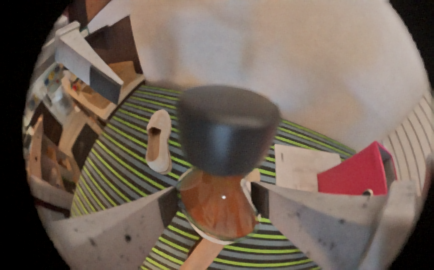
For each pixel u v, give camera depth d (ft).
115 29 0.924
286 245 0.776
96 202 0.652
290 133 1.562
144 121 1.388
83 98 1.425
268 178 1.185
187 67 1.658
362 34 0.377
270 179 1.181
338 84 1.085
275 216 0.174
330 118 1.572
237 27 1.015
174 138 1.313
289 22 0.784
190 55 1.466
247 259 0.698
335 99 1.277
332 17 0.482
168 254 0.629
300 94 1.492
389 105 0.655
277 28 0.895
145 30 1.097
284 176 1.210
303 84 1.350
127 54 1.487
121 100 1.584
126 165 1.028
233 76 1.621
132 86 1.740
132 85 1.730
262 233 0.862
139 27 1.030
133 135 1.249
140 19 0.902
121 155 1.074
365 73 0.709
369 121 1.148
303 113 1.737
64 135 2.875
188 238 0.771
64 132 2.976
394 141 0.750
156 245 0.653
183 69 1.704
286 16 0.737
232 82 1.713
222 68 1.554
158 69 1.781
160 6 0.777
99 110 1.284
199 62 1.545
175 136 1.329
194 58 1.500
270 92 1.656
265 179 1.177
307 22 0.693
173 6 0.807
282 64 1.246
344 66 0.854
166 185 1.017
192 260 0.490
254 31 1.010
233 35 1.114
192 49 1.377
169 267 0.539
